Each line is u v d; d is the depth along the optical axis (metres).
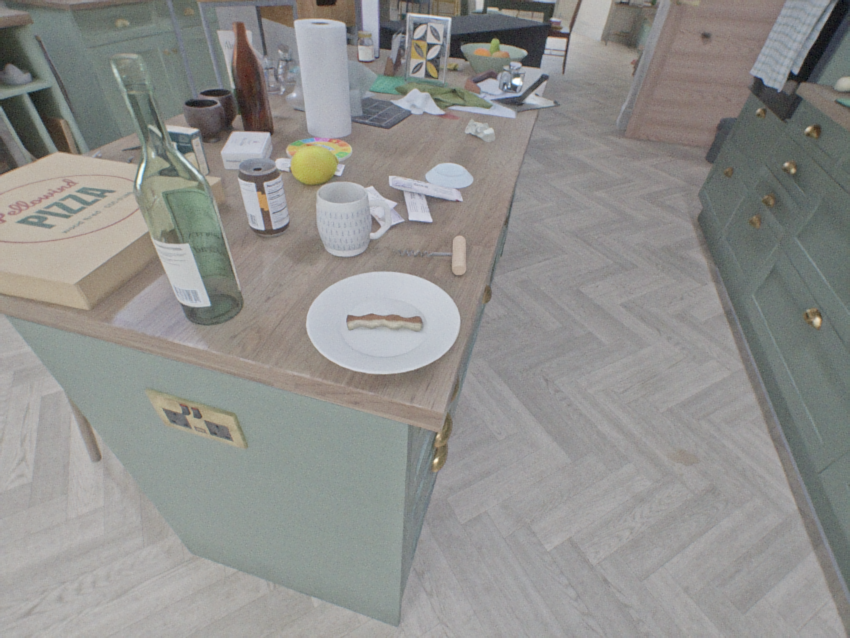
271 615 1.105
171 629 1.074
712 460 1.511
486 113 1.316
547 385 1.721
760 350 1.850
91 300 0.574
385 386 0.510
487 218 0.829
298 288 0.638
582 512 1.346
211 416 0.634
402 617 1.116
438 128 1.193
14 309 0.603
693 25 3.374
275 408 0.581
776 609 1.183
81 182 0.745
